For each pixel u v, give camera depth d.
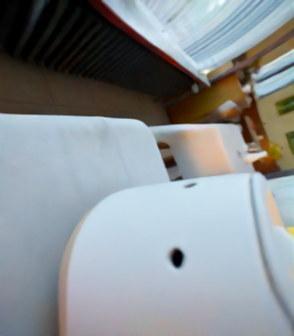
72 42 0.812
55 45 0.799
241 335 0.060
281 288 0.057
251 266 0.062
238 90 1.950
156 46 0.937
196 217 0.081
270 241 0.063
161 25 1.130
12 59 0.961
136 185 0.239
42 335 0.124
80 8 0.696
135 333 0.077
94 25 0.777
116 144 0.232
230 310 0.062
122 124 0.255
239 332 0.060
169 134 0.825
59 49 0.843
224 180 0.096
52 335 0.127
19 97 0.921
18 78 0.948
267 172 4.822
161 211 0.093
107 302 0.084
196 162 0.851
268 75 2.649
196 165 0.854
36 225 0.134
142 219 0.095
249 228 0.068
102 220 0.110
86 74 1.086
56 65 0.935
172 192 0.103
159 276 0.076
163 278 0.075
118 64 1.118
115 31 0.850
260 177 0.092
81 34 0.829
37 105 0.985
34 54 0.813
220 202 0.081
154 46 0.926
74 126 0.188
